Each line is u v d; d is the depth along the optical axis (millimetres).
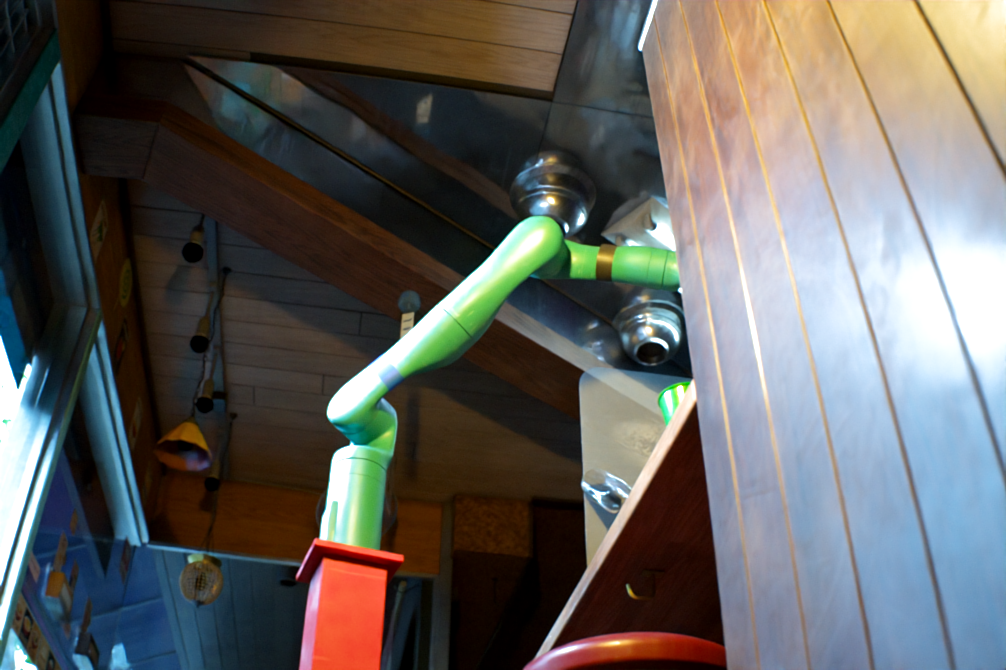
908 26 795
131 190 3214
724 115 1265
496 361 3324
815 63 990
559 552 5053
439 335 1693
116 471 3843
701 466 1377
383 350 3826
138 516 4166
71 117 2550
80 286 3000
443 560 4503
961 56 709
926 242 747
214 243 3361
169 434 2986
